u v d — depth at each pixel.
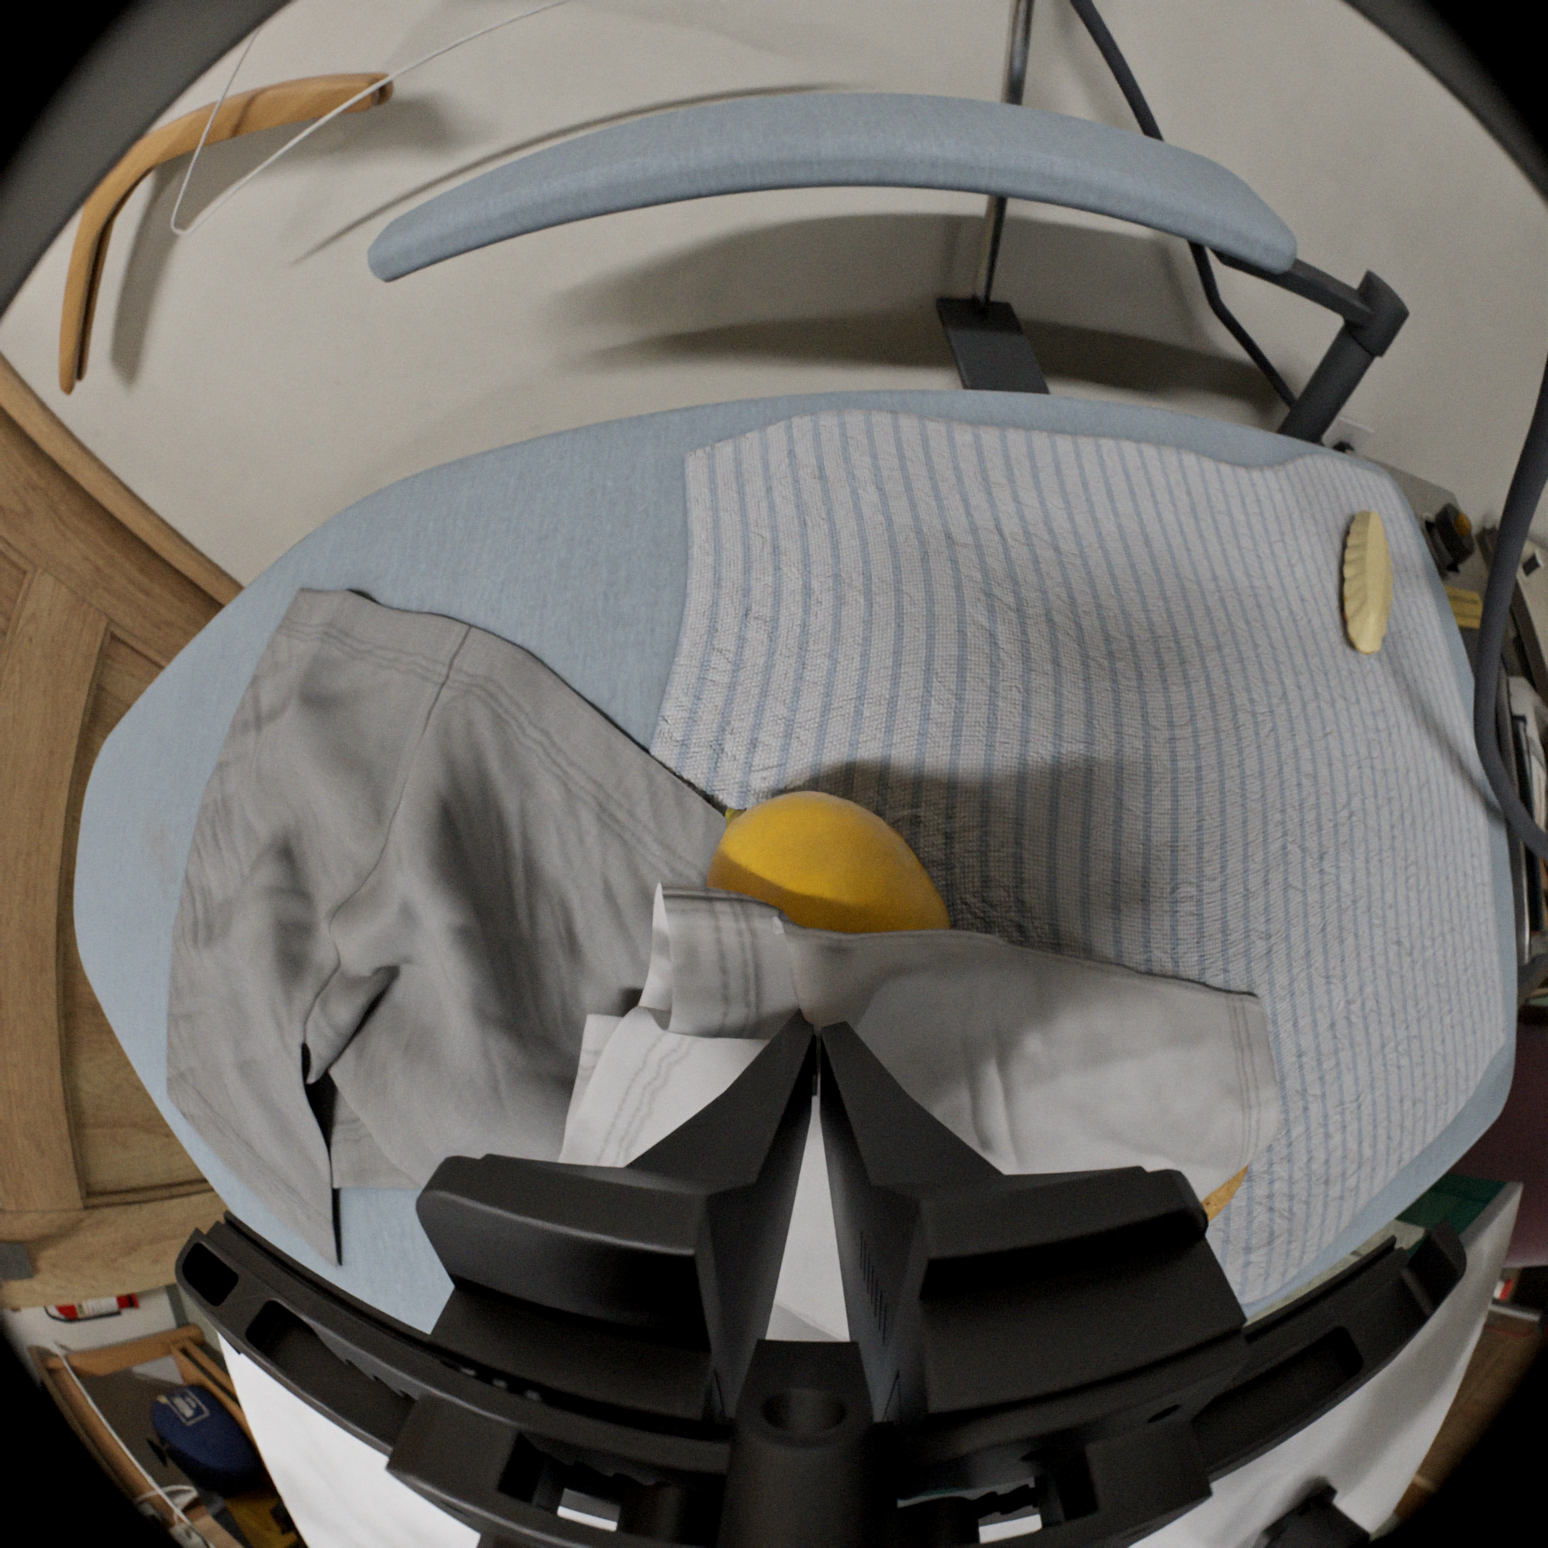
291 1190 0.160
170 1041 0.182
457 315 0.357
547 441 0.259
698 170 0.176
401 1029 0.175
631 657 0.220
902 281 0.373
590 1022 0.164
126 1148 0.292
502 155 0.247
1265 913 0.170
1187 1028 0.156
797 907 0.130
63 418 0.221
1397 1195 0.117
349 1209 0.162
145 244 0.155
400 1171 0.166
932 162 0.169
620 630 0.224
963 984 0.130
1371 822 0.172
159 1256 0.260
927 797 0.195
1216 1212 0.132
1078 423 0.240
